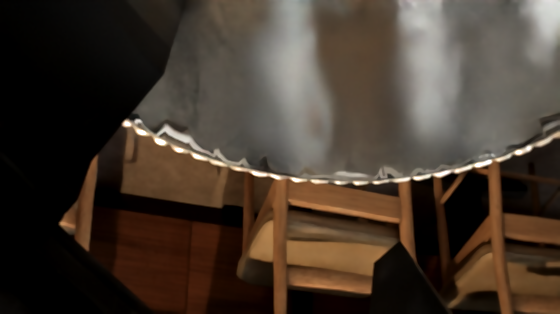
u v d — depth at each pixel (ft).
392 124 0.940
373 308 0.663
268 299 8.712
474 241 6.815
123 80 0.333
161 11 0.409
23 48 0.327
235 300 8.606
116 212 8.667
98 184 8.818
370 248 6.350
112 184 8.810
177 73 0.891
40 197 0.333
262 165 0.913
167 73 0.882
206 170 8.520
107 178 8.704
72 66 0.331
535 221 6.566
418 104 0.939
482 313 7.727
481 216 8.213
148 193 8.960
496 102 0.894
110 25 0.320
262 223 6.181
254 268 6.680
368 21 0.991
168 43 0.352
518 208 9.099
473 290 7.019
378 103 0.952
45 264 0.339
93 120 0.344
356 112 0.951
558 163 8.268
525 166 8.331
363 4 0.999
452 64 0.938
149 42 0.334
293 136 0.935
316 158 0.930
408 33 0.974
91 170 5.263
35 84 0.336
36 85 0.336
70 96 0.338
